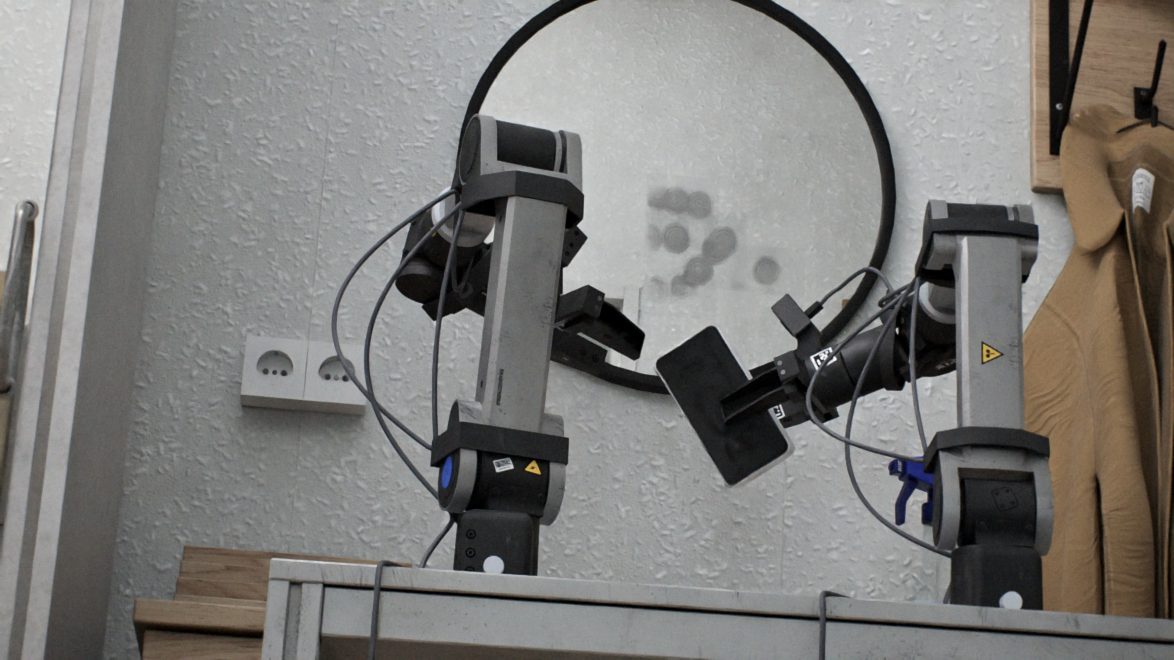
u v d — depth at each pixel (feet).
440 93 9.671
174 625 7.558
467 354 9.359
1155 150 9.683
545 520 6.968
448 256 7.148
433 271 7.911
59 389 7.125
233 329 9.285
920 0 10.032
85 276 7.236
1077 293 9.598
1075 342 9.537
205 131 9.513
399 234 9.474
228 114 9.545
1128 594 8.849
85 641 8.118
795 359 8.236
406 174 9.552
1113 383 9.195
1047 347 9.589
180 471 9.098
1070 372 9.515
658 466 9.309
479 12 9.795
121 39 7.531
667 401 9.391
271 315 9.319
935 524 7.046
